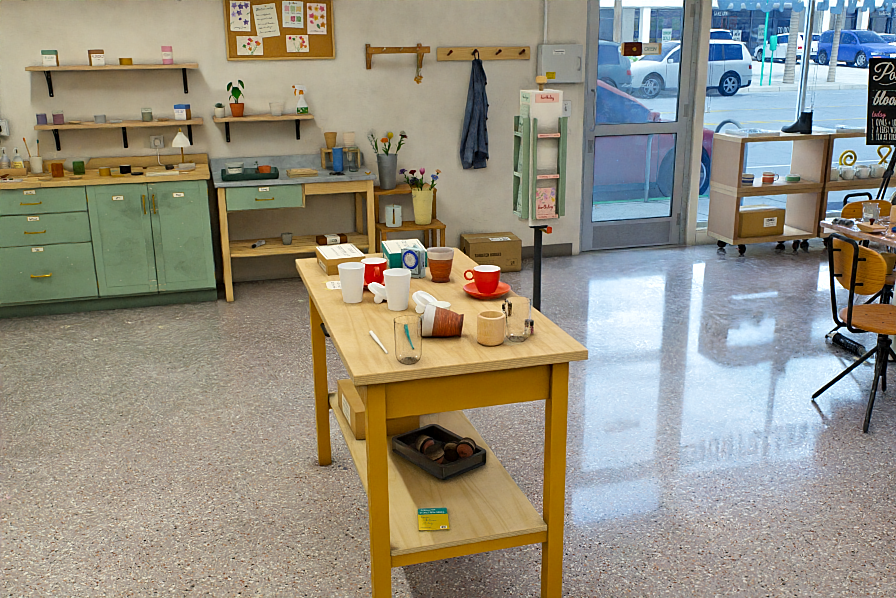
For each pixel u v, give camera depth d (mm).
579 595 2806
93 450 3821
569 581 2879
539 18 6509
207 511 3322
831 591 2815
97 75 5800
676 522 3219
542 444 3839
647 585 2854
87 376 4655
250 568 2964
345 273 2873
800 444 3817
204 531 3188
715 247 7313
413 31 6284
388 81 6331
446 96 6477
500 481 2904
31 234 5487
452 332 2549
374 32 6212
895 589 2822
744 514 3268
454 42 6385
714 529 3172
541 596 2756
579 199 6995
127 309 5793
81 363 4841
